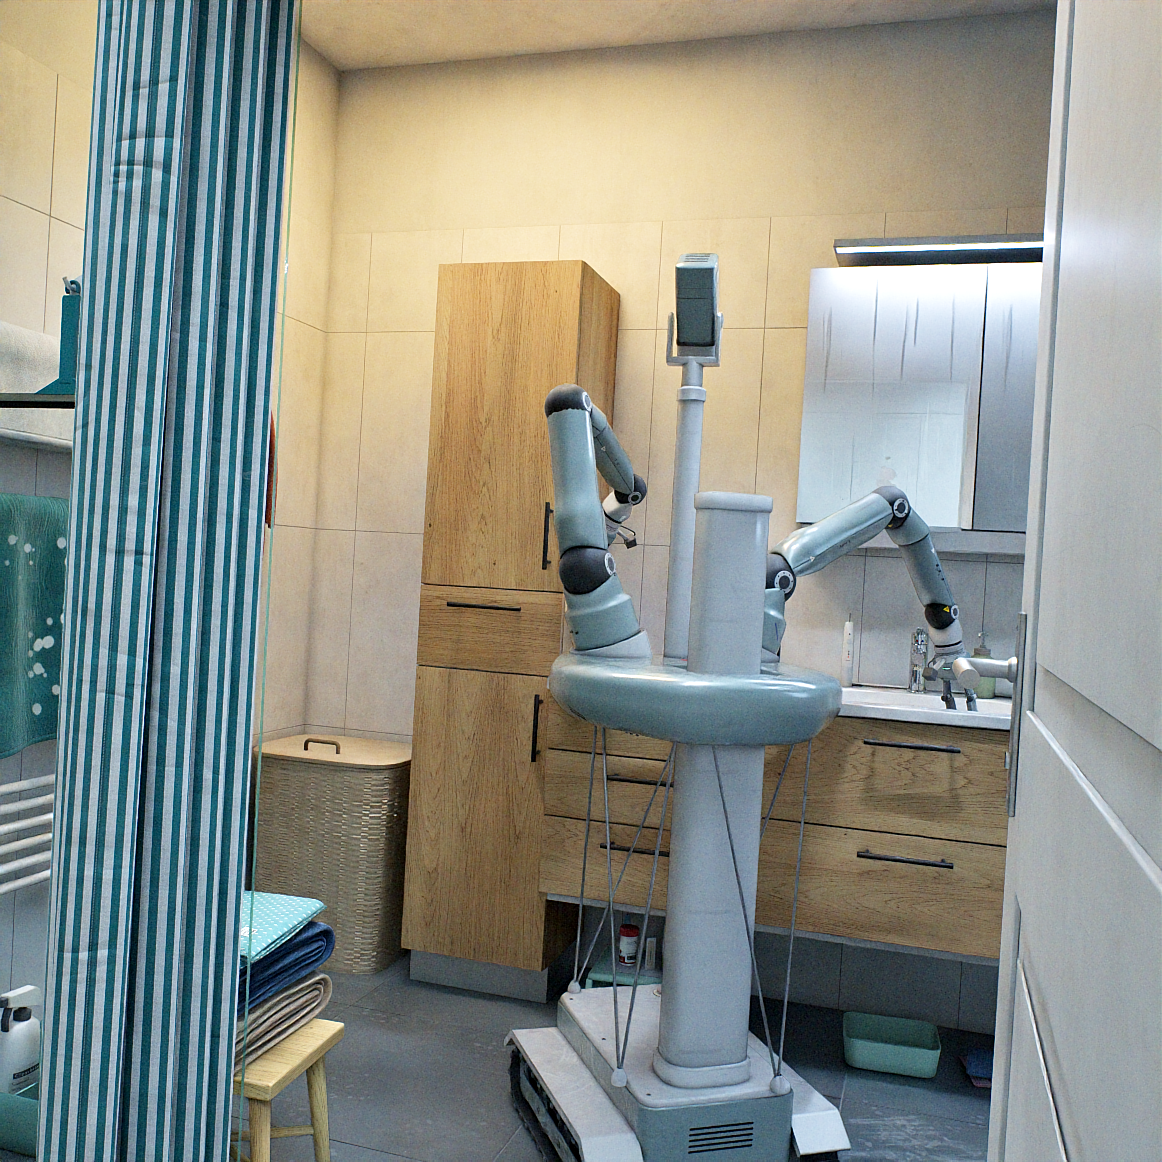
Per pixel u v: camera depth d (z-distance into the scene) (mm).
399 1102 2339
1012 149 2875
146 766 1408
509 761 2888
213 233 1399
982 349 2773
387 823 3054
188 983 1477
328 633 3451
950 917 2443
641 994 2421
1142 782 482
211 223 1398
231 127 1463
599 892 2681
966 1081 2592
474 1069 2513
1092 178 752
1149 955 413
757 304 3064
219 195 1402
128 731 1330
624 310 3176
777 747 2557
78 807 1337
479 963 2974
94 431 1341
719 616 2003
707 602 2005
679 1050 1997
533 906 2866
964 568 2899
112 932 1330
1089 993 546
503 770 2893
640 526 3158
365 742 3307
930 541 2459
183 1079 1478
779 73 3054
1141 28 577
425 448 3357
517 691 2883
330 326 3456
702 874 1992
